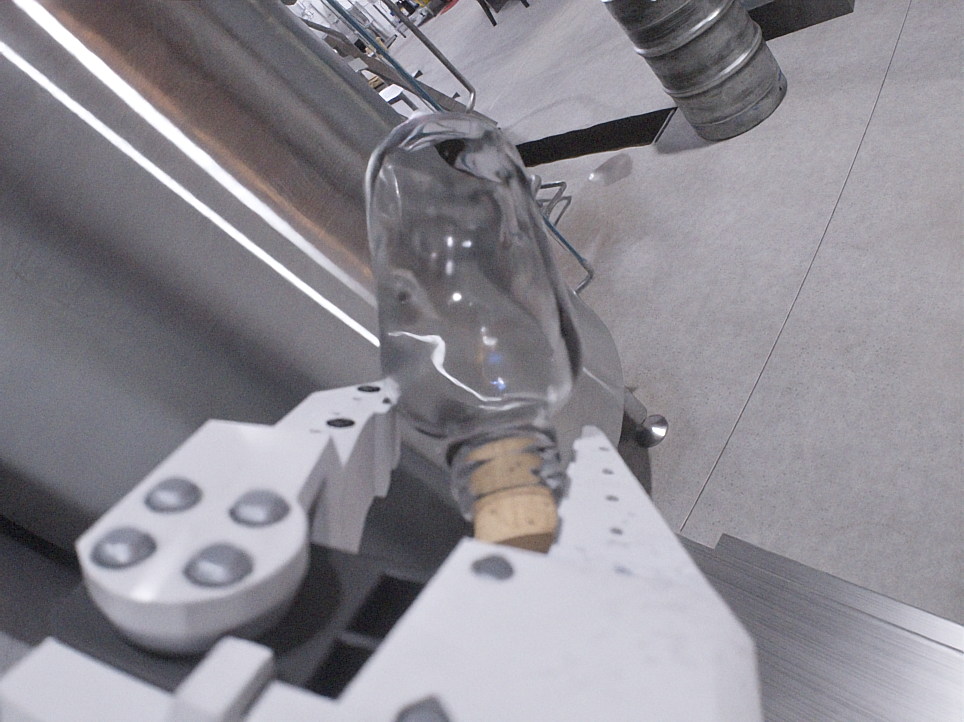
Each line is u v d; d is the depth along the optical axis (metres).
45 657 0.051
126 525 0.056
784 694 0.227
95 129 0.666
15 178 0.626
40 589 1.020
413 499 0.965
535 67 3.821
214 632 0.052
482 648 0.052
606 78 2.962
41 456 0.760
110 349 0.723
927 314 1.162
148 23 0.708
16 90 0.610
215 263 0.761
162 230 0.722
